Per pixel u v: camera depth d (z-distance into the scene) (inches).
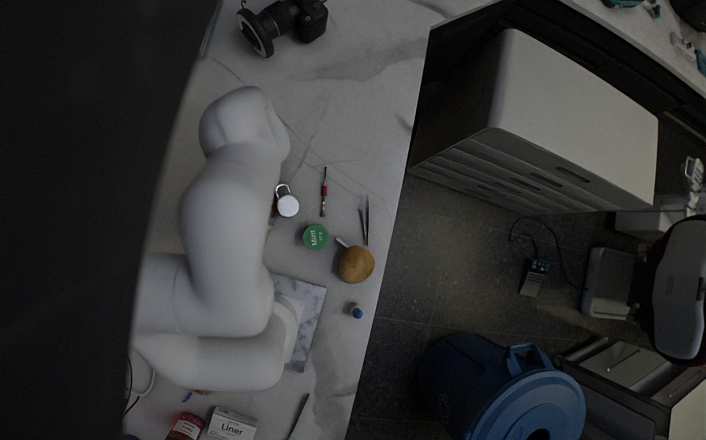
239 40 28.36
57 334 2.57
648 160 39.51
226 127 12.67
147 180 4.13
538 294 73.11
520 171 46.52
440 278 69.37
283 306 24.37
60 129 2.24
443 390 54.19
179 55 4.07
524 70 36.45
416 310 68.18
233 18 28.37
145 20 3.00
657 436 40.41
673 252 44.34
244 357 16.31
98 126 2.77
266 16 25.04
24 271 2.07
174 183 26.88
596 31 39.59
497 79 36.86
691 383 42.70
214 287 9.93
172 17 3.54
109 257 3.47
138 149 3.70
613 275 73.67
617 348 64.66
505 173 49.69
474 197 71.55
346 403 28.12
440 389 55.31
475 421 40.68
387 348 66.81
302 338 27.31
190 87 27.47
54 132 2.18
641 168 39.11
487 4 33.44
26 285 2.10
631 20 37.20
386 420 65.91
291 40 29.12
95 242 3.12
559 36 43.80
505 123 35.49
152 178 4.27
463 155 48.22
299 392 27.54
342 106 29.51
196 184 9.58
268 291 11.66
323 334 28.18
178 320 10.40
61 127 2.25
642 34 37.43
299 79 29.04
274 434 26.92
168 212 26.68
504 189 58.34
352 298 28.74
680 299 39.21
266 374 16.23
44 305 2.35
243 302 10.51
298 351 27.19
